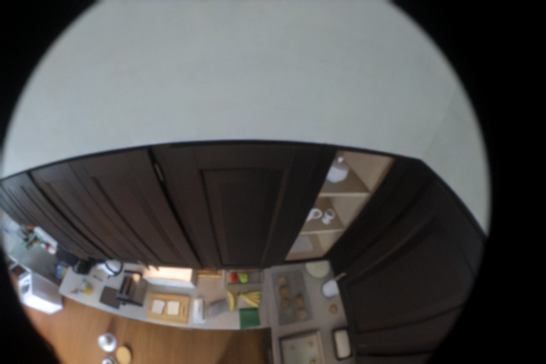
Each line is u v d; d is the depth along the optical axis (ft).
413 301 0.929
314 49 0.520
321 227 2.240
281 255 2.422
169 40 0.473
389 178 1.318
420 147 0.850
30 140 0.609
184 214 1.594
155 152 1.065
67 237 1.925
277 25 0.454
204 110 0.734
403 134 0.793
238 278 3.973
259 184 1.262
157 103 0.679
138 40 0.442
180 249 2.031
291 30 0.467
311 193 1.440
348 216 2.141
